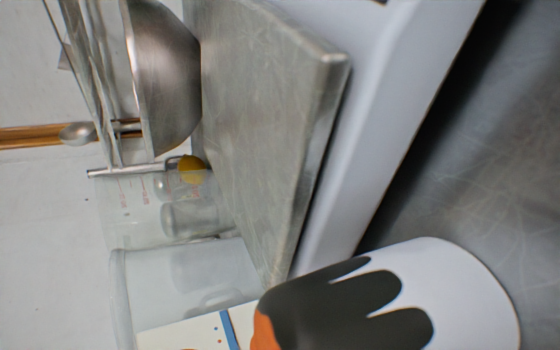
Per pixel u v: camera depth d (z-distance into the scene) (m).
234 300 0.448
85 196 0.749
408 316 0.097
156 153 0.458
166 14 0.404
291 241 0.150
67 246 0.640
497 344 0.102
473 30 0.102
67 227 0.675
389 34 0.087
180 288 0.482
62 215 0.699
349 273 0.111
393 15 0.085
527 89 0.091
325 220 0.140
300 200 0.130
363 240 0.177
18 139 0.869
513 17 0.091
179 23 0.422
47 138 0.885
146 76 0.369
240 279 0.500
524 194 0.096
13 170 0.793
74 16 0.657
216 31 0.184
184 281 0.479
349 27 0.099
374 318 0.096
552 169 0.089
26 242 0.637
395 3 0.084
